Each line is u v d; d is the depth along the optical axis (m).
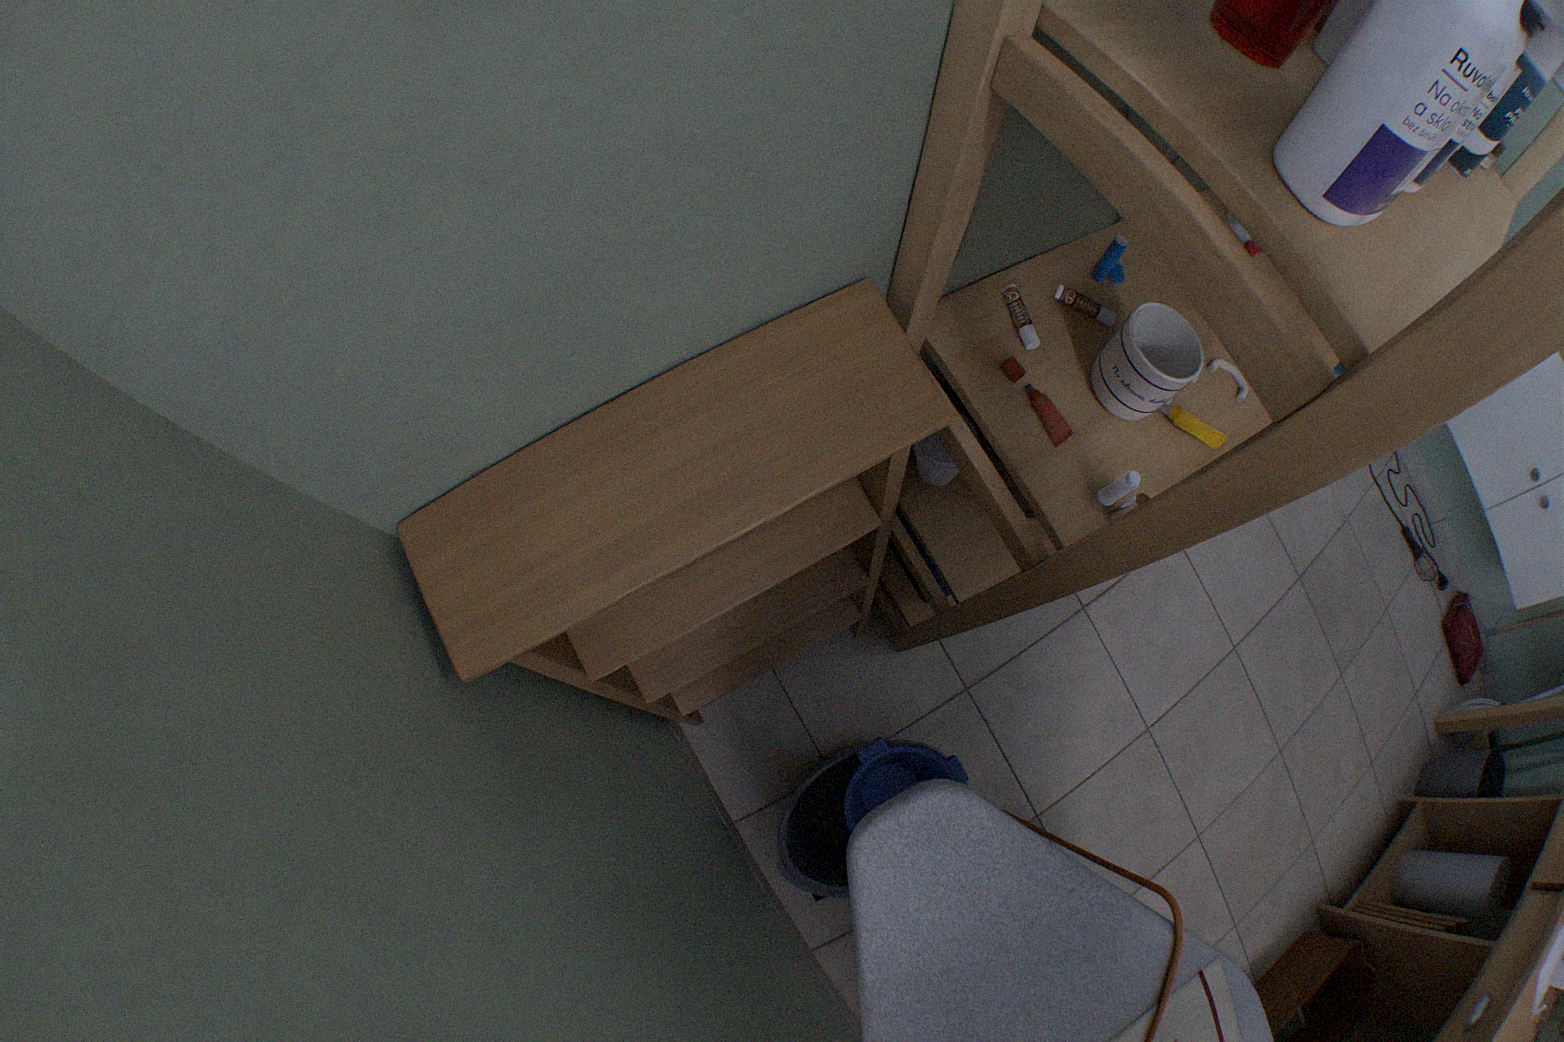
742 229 0.360
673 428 0.449
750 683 1.243
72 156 0.082
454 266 0.265
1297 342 0.192
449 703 0.403
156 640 0.158
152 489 0.184
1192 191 0.214
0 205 0.062
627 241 0.319
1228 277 0.209
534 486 0.435
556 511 0.433
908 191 0.403
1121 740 1.188
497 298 0.302
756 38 0.234
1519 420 0.722
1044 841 0.369
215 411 0.229
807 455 0.453
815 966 1.008
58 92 0.059
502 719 0.477
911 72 0.294
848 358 0.467
